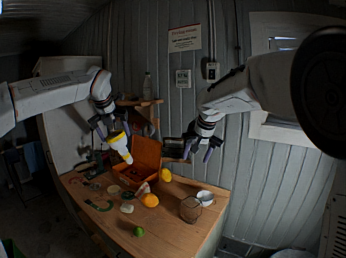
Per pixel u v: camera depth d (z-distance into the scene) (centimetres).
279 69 14.1
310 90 9.4
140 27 93.0
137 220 67.6
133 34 97.7
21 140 182.6
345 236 6.3
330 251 7.5
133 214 71.5
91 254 103.0
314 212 57.1
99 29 119.3
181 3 74.0
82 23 136.1
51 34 144.5
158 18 84.7
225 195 84.3
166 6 78.7
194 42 76.0
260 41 58.2
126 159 67.3
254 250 83.0
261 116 66.6
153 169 104.1
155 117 103.1
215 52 70.8
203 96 45.5
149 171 107.4
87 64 111.0
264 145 69.2
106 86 43.7
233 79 25.7
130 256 50.6
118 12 101.5
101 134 54.6
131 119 114.5
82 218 101.6
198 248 52.0
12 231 85.2
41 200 158.1
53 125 94.3
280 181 67.9
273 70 15.1
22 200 129.6
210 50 73.6
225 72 72.5
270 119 76.0
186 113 89.5
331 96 7.4
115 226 62.0
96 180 98.7
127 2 94.2
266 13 52.3
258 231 79.0
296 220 63.8
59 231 118.6
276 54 13.8
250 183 77.0
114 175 103.3
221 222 86.7
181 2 73.8
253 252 83.7
